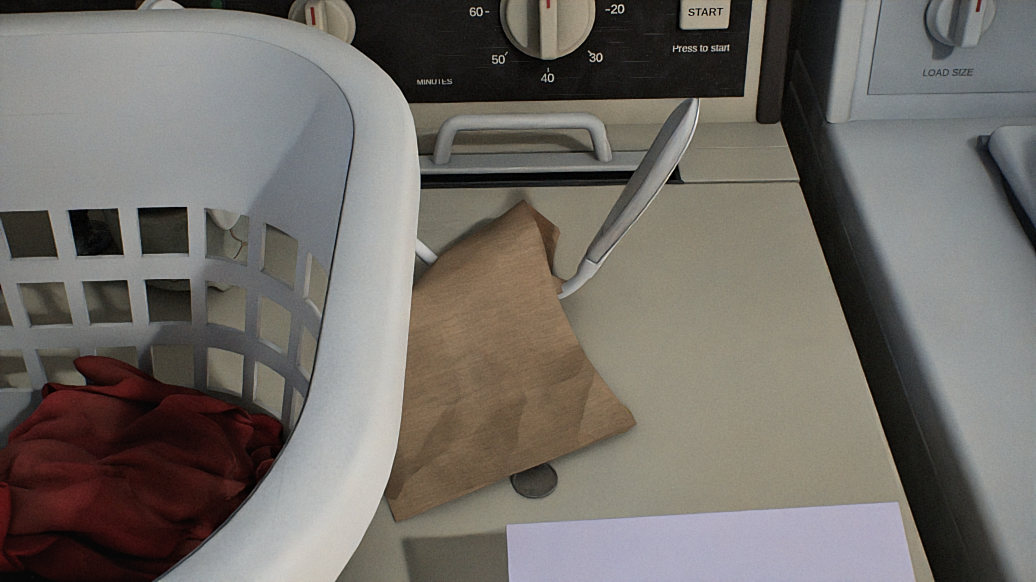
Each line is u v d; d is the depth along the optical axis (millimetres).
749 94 764
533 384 578
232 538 241
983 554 510
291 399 493
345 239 321
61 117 445
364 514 265
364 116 373
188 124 447
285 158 436
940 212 689
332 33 730
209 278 488
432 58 750
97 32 427
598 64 752
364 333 290
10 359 606
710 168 731
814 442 547
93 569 441
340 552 256
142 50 430
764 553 411
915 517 601
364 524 266
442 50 747
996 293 629
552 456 539
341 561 258
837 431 552
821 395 571
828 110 767
